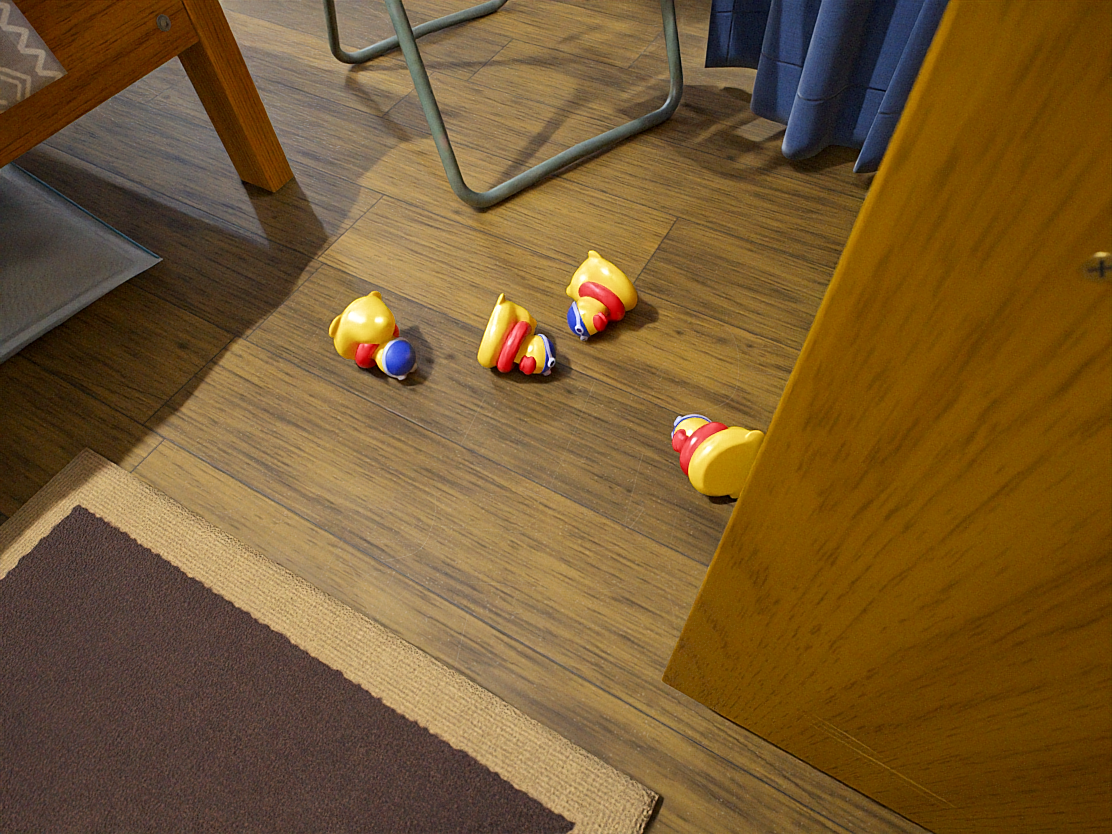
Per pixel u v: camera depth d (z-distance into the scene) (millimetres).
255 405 765
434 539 668
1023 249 129
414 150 1016
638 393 758
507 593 636
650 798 531
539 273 866
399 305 843
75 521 680
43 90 669
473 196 909
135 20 718
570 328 788
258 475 714
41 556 661
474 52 1163
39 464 730
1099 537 176
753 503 251
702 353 786
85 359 810
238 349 811
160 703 585
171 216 949
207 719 577
